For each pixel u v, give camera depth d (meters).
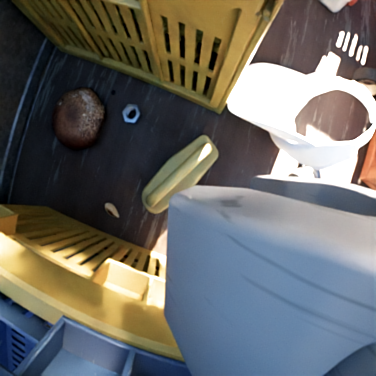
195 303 0.070
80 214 0.385
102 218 0.387
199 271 0.066
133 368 0.110
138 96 0.386
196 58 0.280
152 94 0.387
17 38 0.273
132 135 0.387
